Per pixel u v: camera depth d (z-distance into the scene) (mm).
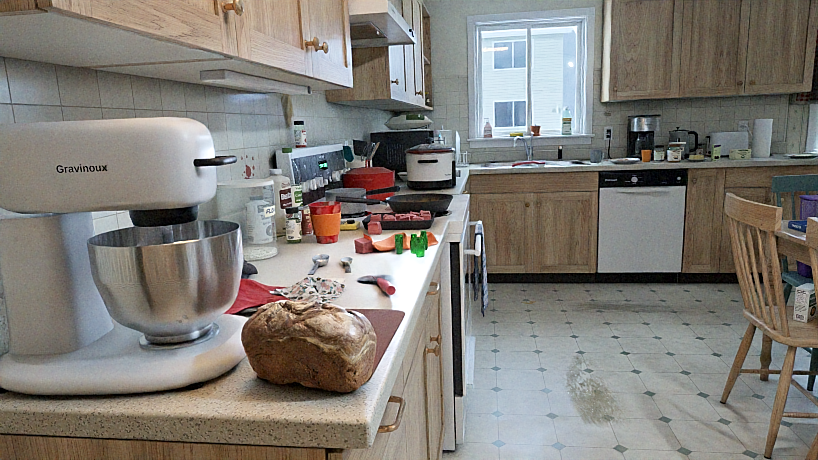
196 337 783
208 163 725
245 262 1278
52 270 749
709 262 4046
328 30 1630
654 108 4440
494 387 2642
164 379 703
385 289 1069
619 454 2074
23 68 926
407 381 1149
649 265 4100
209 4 929
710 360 2837
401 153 3445
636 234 4070
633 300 3821
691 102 4394
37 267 745
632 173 3987
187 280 713
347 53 1817
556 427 2274
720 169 3905
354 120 3239
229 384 730
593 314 3578
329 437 634
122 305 714
